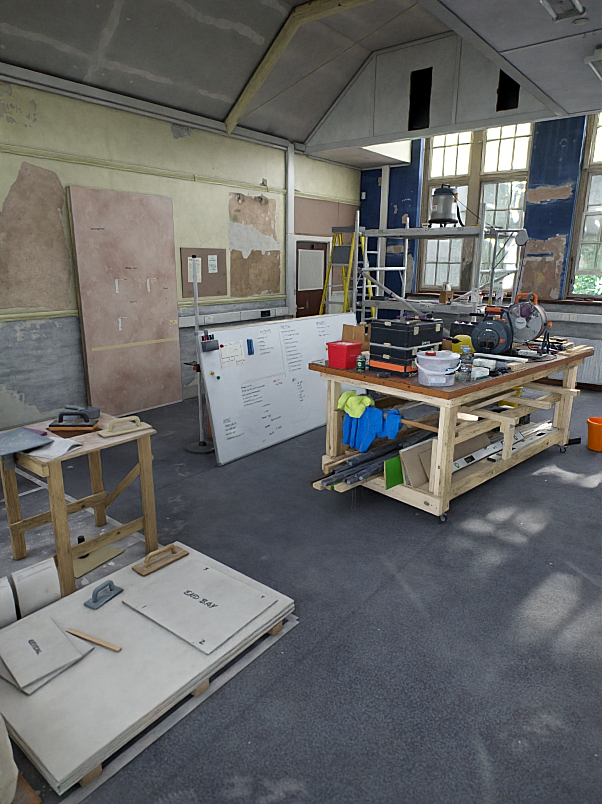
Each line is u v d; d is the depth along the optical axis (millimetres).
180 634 2348
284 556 3197
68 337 5418
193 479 4303
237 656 2386
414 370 3699
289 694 2184
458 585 2925
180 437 5310
